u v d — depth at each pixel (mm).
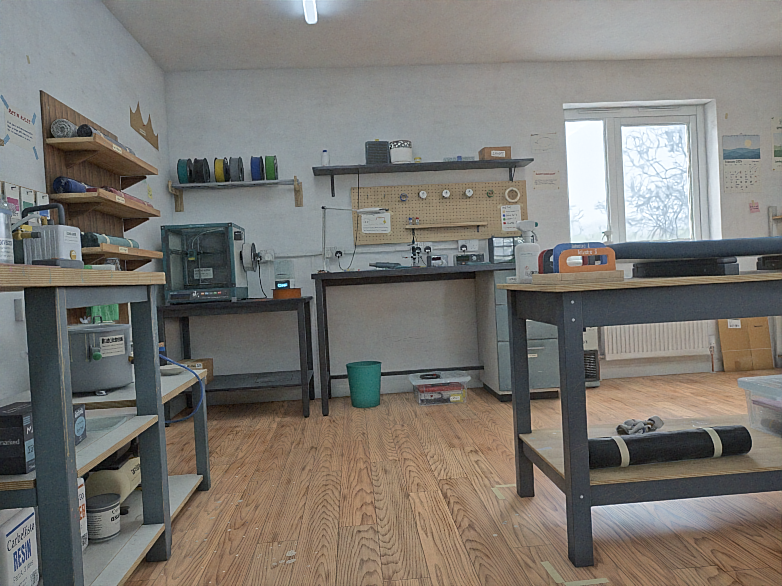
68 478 1243
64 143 2467
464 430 3184
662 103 4549
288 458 2844
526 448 2145
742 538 1780
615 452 1741
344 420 3559
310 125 4269
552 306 1783
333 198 4290
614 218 4605
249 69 4229
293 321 4282
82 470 1308
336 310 4305
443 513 2087
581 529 1657
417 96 4324
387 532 1955
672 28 3897
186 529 2067
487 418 3421
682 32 3974
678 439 1778
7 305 2129
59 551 1241
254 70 4233
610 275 1653
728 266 1693
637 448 1754
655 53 4342
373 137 4305
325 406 3691
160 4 3200
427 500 2216
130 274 1577
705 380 4182
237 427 3526
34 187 2358
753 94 4517
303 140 4267
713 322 4523
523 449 2185
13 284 1027
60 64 2635
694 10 3637
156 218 3844
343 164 4291
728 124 4506
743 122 4515
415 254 4186
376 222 4286
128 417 1803
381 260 4323
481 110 4361
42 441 1235
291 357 4286
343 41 3824
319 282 3676
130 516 2035
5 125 2176
